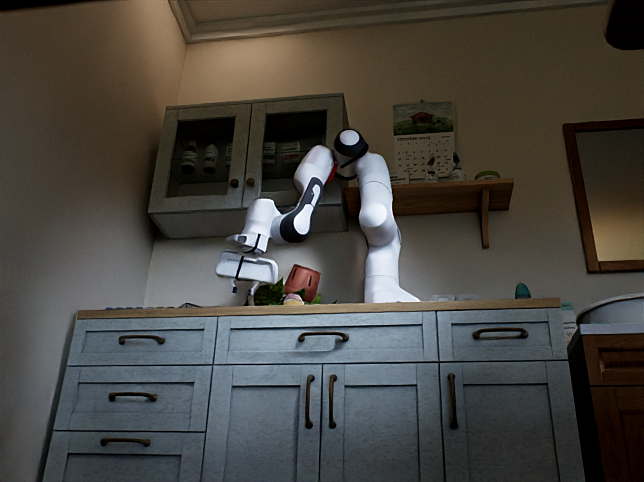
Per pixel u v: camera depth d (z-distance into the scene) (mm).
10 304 1749
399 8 3052
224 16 3175
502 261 2436
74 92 2133
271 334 1904
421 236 2539
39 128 1923
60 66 2053
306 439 1739
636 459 1591
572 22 2911
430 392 1744
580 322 2069
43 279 1910
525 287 1941
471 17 3021
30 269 1848
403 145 2739
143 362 1919
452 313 1836
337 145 2263
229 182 2536
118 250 2400
